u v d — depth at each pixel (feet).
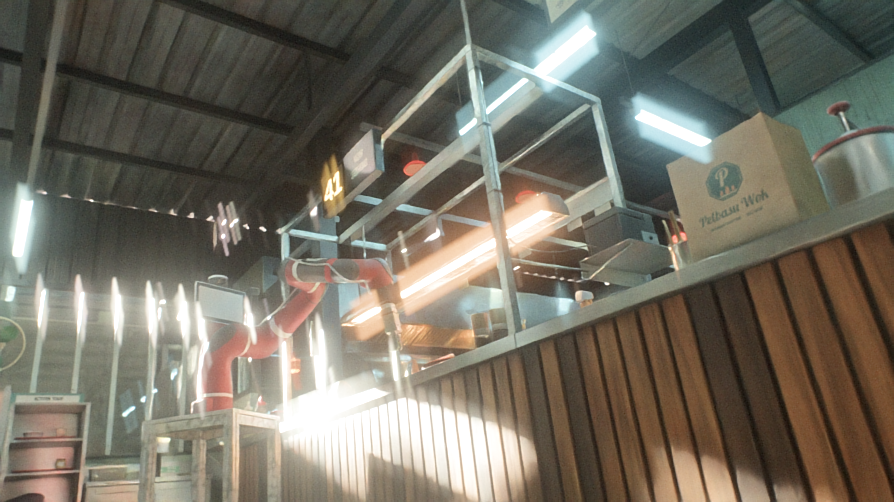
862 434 3.176
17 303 27.088
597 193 7.838
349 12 13.280
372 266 7.172
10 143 16.414
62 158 17.308
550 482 4.861
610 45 15.123
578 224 8.053
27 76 12.941
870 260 3.250
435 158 9.003
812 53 16.301
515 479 5.179
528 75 7.269
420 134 18.034
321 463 8.137
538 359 5.154
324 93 12.386
